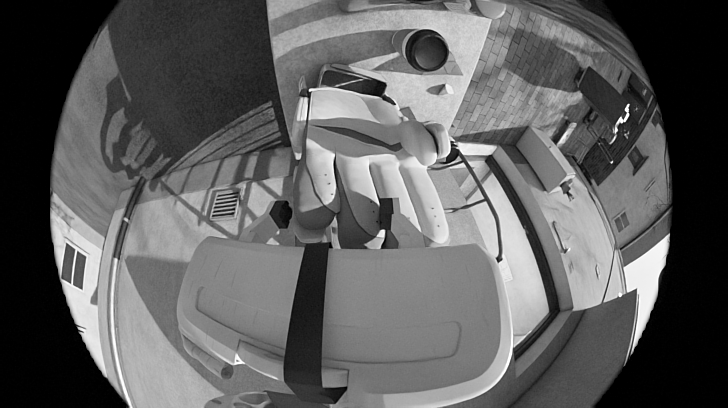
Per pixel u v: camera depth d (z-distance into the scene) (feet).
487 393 1.344
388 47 0.774
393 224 0.377
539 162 4.604
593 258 2.738
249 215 3.219
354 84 0.961
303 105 0.619
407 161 0.585
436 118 1.272
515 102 3.839
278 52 0.683
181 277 2.198
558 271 2.972
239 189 3.482
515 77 3.055
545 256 3.619
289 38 0.633
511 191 5.166
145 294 1.591
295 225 0.432
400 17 0.613
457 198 3.855
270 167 3.913
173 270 2.214
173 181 3.445
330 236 2.915
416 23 0.642
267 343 0.176
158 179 3.424
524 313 4.529
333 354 0.171
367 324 0.194
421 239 0.308
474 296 0.195
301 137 0.585
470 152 5.820
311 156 0.466
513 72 2.929
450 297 0.204
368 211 0.422
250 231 0.357
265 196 3.503
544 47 1.879
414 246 0.300
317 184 0.422
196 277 0.239
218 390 1.113
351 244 0.385
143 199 2.913
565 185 3.682
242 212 3.237
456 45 0.747
